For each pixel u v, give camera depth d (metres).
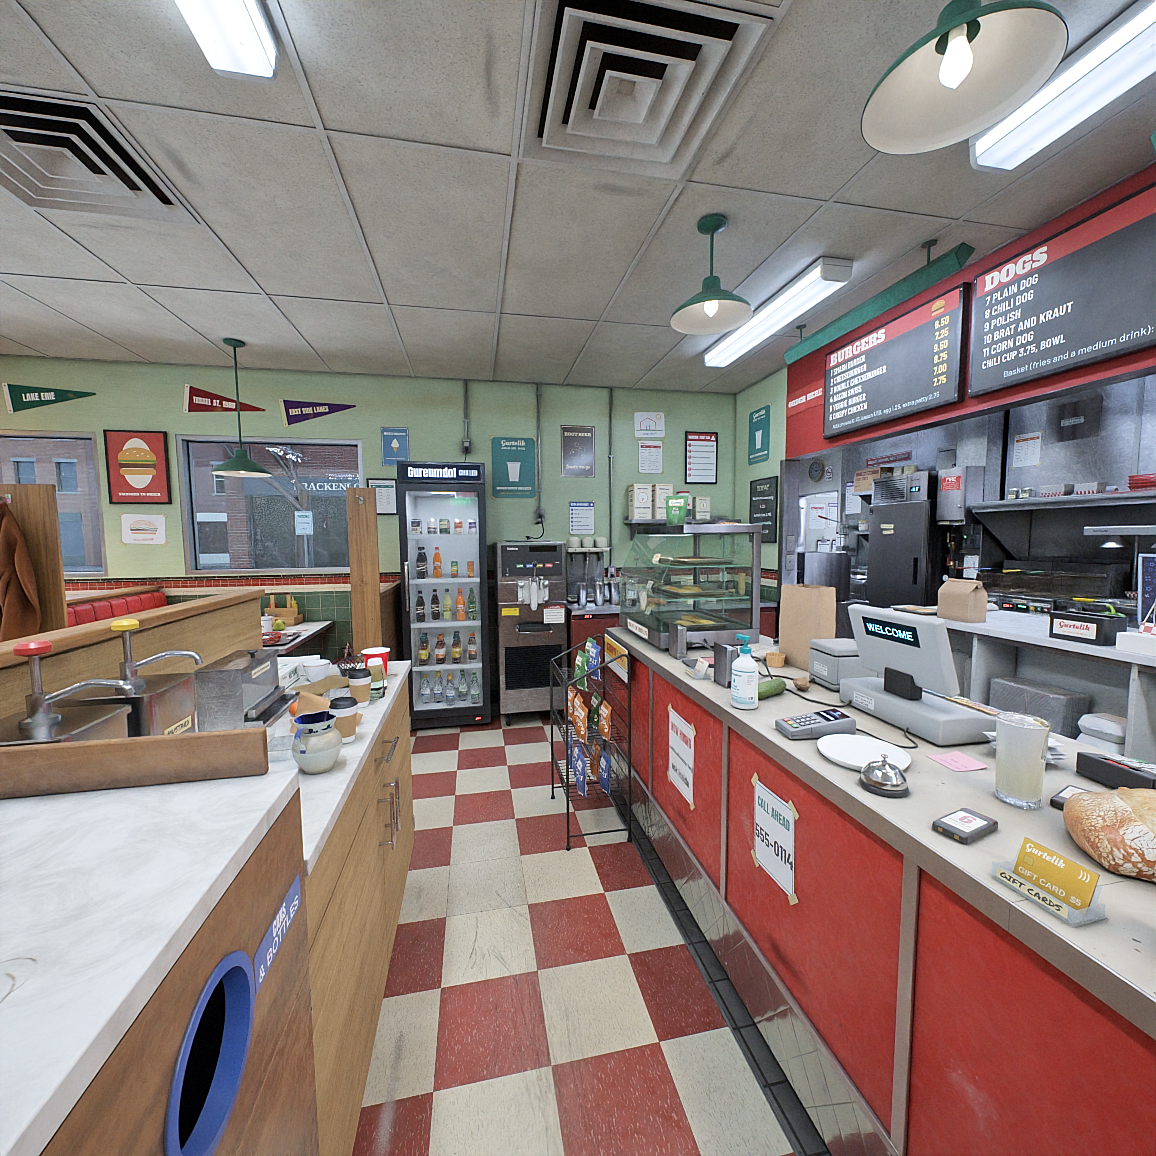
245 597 1.817
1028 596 3.941
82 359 3.578
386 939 1.513
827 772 1.044
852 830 0.995
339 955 1.019
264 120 1.557
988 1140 0.740
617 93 1.504
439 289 2.624
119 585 3.740
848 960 1.015
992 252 2.318
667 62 1.387
